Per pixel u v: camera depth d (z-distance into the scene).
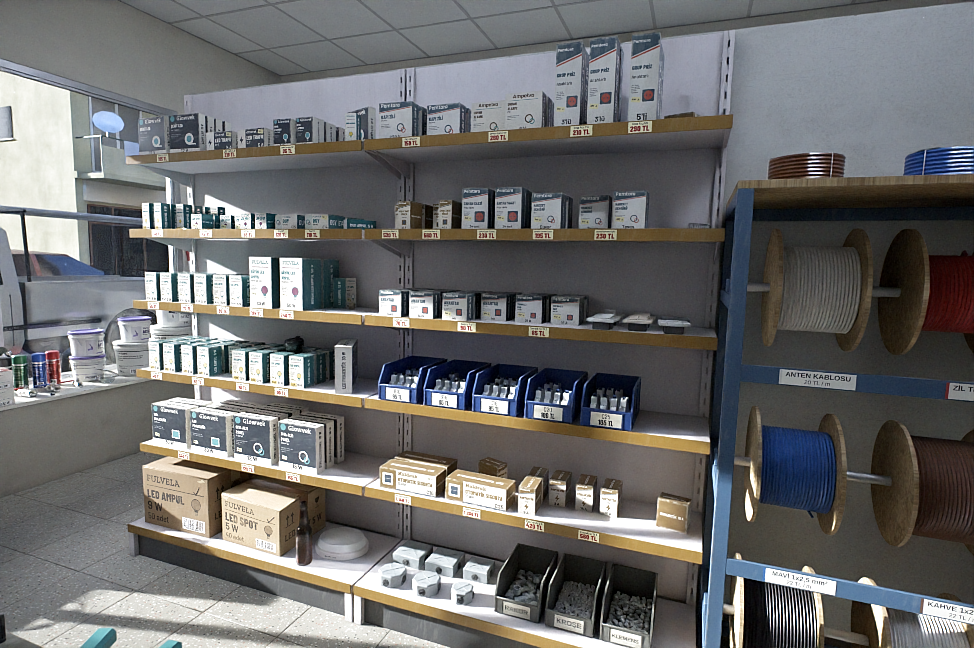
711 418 1.754
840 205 1.493
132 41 3.701
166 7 3.685
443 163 1.993
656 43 1.456
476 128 1.717
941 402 1.551
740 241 1.233
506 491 1.727
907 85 1.511
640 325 1.567
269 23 3.896
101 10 3.500
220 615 1.909
